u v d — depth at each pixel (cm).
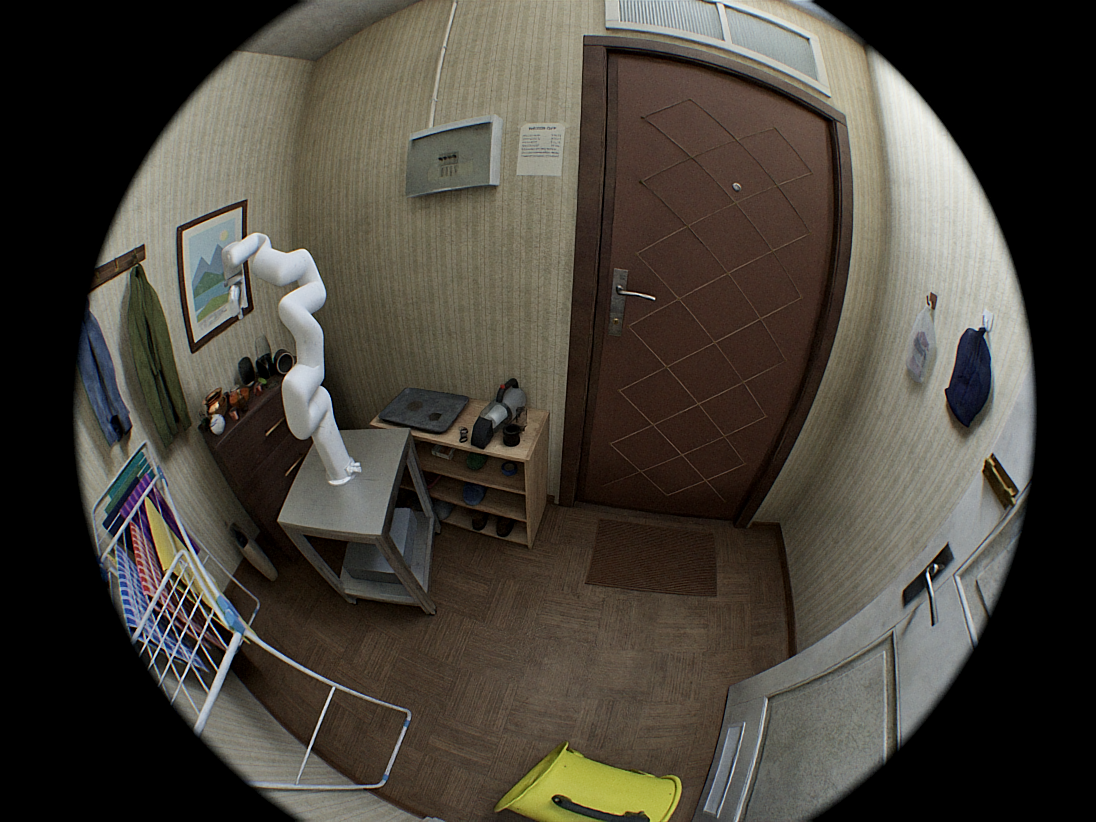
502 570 132.2
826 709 22.3
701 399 120.0
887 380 67.7
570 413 132.3
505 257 104.4
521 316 115.7
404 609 109.0
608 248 98.9
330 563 118.7
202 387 73.3
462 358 130.8
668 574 130.0
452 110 72.3
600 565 135.5
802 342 95.7
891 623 20.6
